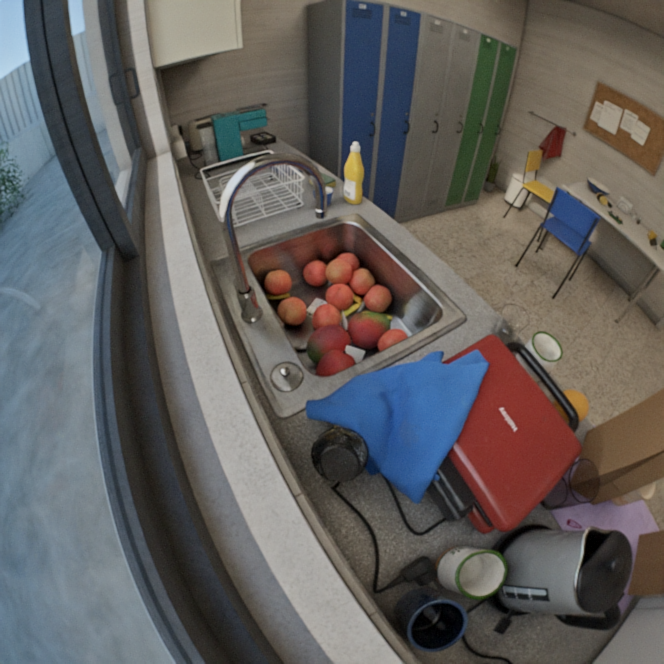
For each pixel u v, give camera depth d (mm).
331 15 1050
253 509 236
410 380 461
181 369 324
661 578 173
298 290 972
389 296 873
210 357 336
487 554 325
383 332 796
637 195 1670
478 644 263
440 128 1910
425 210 2560
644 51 726
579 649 188
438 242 2389
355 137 1684
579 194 1833
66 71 153
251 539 218
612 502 385
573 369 1633
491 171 2934
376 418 445
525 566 278
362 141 1730
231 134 1136
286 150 1368
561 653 199
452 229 2532
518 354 591
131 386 274
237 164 1265
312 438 515
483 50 1431
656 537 258
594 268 2375
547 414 414
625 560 168
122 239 371
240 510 234
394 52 1287
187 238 484
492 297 2014
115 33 379
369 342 788
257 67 1371
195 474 252
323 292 968
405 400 459
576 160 2135
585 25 1058
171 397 301
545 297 2046
